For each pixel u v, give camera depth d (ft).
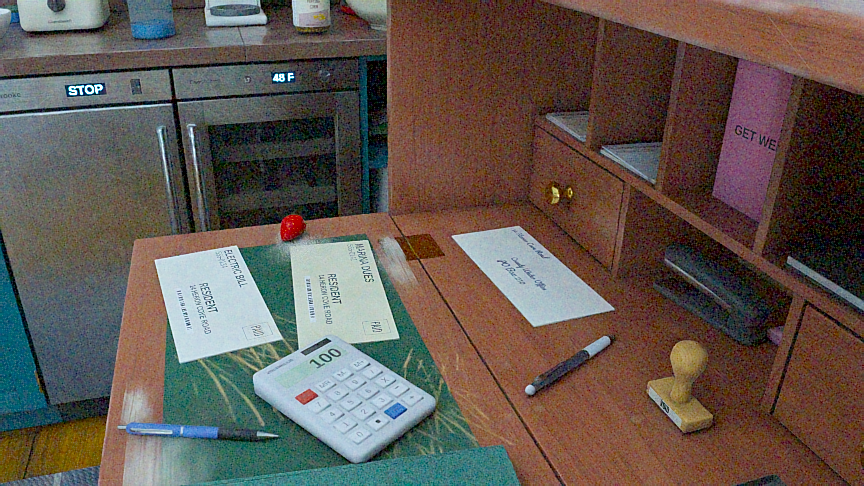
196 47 4.394
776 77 2.075
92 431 5.473
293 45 4.575
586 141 2.888
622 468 1.839
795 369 1.916
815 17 0.764
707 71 2.276
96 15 4.879
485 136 3.294
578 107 3.382
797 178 1.912
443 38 3.025
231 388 2.113
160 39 4.632
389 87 3.063
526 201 3.512
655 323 2.495
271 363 2.234
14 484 4.903
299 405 1.955
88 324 5.040
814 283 1.847
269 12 5.848
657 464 1.853
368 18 4.967
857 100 1.858
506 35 3.108
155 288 2.655
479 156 3.331
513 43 3.135
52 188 4.551
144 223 4.850
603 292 2.692
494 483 1.679
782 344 1.955
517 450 1.897
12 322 4.849
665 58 2.798
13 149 4.371
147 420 1.973
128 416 1.986
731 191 2.330
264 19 5.186
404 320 2.483
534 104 3.301
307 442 1.907
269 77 4.696
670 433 1.966
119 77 4.399
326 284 2.696
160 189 4.782
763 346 2.369
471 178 3.369
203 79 4.567
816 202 1.977
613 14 1.151
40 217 4.606
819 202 1.981
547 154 3.249
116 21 5.360
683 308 2.592
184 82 4.538
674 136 2.349
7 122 4.291
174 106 4.740
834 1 0.844
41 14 4.739
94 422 5.570
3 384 5.054
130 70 4.423
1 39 4.643
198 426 1.911
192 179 4.823
